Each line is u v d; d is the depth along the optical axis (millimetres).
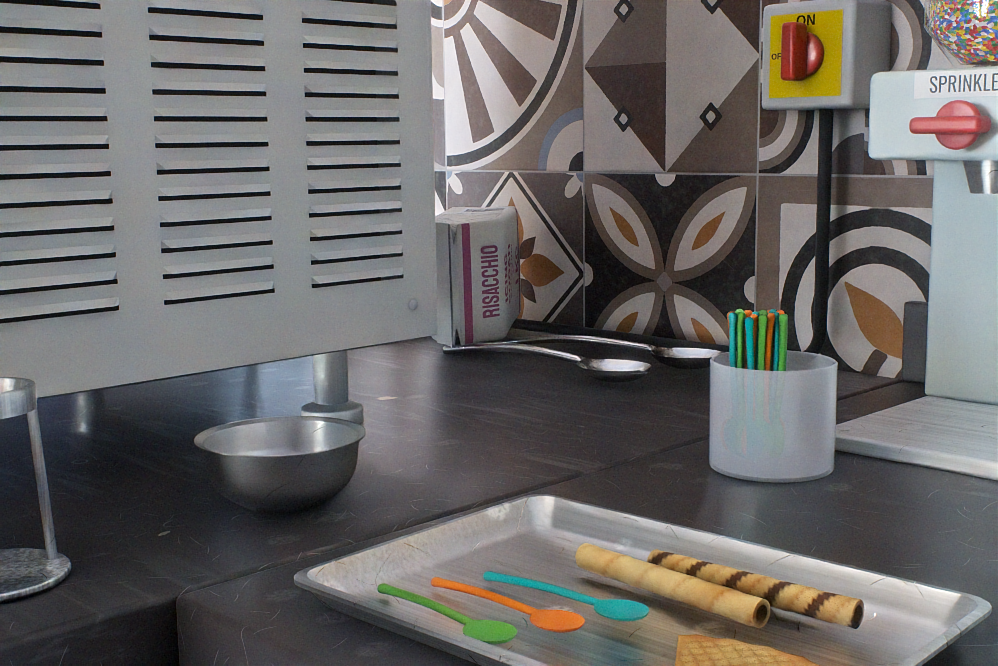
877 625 541
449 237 1189
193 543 667
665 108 1244
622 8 1268
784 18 1063
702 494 747
